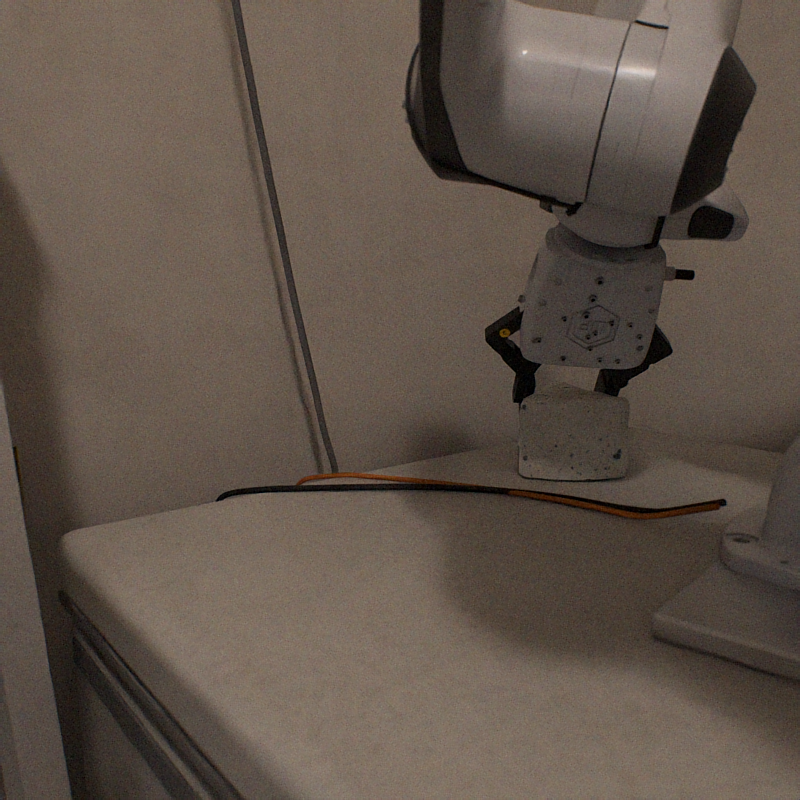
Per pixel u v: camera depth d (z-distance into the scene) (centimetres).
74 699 59.8
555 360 59.7
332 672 31.7
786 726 27.6
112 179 57.0
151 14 57.3
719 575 38.5
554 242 55.7
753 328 79.2
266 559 44.5
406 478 60.8
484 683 30.7
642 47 37.5
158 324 60.4
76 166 55.3
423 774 25.1
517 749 26.4
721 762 25.6
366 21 69.2
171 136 59.3
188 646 34.3
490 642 34.2
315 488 58.4
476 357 83.0
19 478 37.5
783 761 25.6
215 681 31.5
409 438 78.3
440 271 78.3
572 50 37.9
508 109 38.9
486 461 68.0
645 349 59.0
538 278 56.1
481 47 34.1
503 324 60.4
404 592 39.7
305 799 25.2
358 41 68.9
